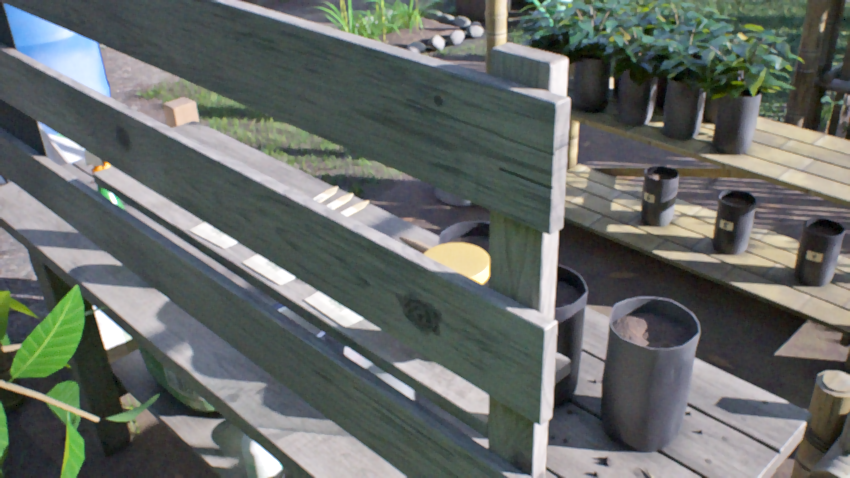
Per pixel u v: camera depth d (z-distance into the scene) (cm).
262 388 139.1
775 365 265.9
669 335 119.2
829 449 142.8
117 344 258.8
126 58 551.8
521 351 73.1
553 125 60.5
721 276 284.9
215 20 88.0
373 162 403.9
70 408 55.7
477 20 597.8
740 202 292.5
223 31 87.8
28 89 138.8
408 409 91.3
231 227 104.5
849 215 345.5
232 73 89.8
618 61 308.5
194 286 120.6
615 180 348.6
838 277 282.2
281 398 136.9
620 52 277.7
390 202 368.0
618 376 118.7
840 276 282.7
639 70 274.7
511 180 65.7
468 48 548.1
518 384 75.2
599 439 126.7
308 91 80.9
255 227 99.9
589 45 315.6
